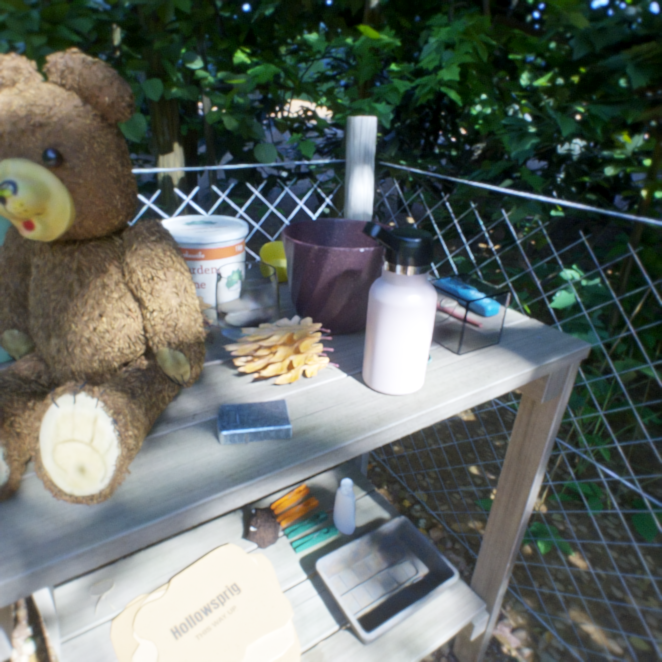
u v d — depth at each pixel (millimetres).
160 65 1751
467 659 970
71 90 329
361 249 532
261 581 883
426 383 520
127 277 381
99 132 333
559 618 1006
